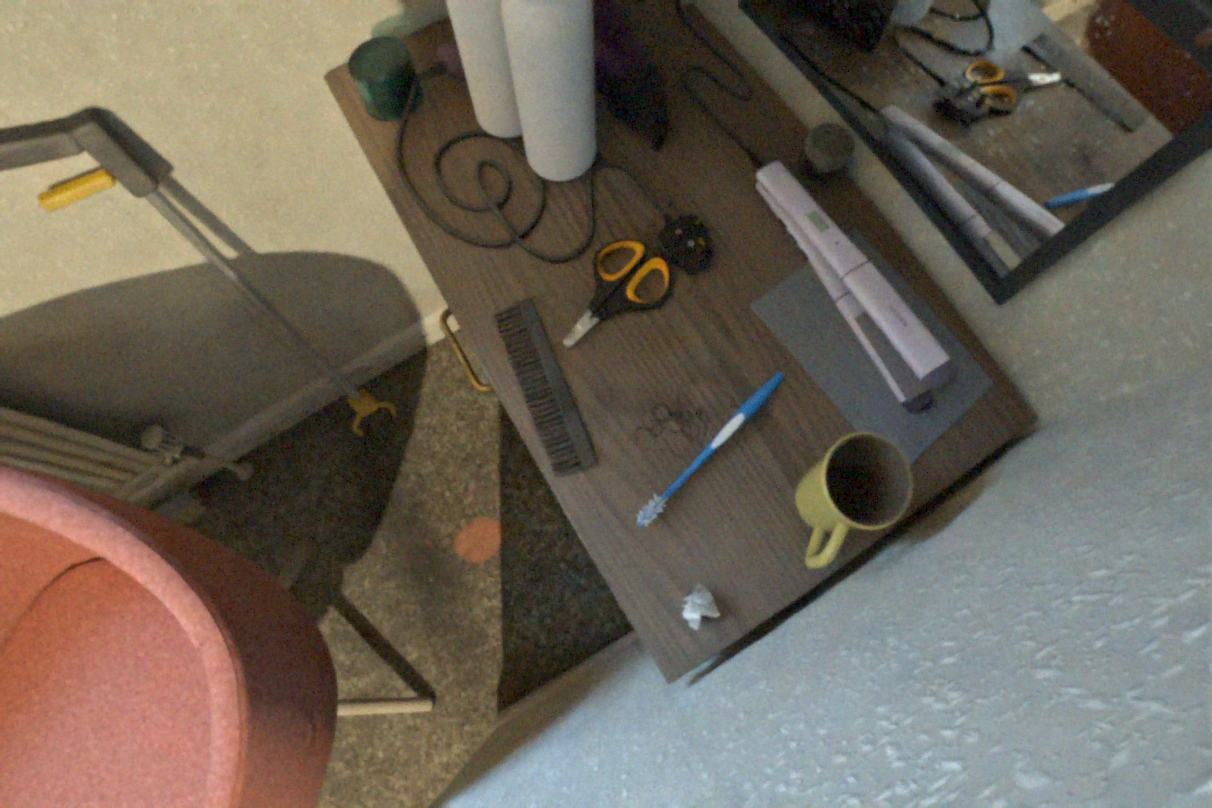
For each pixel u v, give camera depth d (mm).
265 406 1222
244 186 754
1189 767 119
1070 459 394
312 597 1218
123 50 541
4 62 503
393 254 1057
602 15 594
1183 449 276
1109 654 170
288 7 595
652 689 588
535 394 563
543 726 764
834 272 580
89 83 548
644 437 552
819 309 584
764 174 591
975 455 547
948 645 255
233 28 581
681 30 690
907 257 605
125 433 1022
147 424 1039
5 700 732
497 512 1270
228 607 524
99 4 503
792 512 533
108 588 780
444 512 1270
